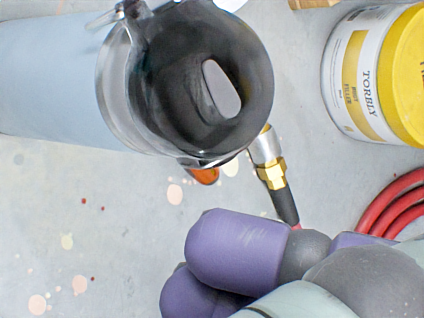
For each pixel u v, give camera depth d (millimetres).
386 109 778
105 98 477
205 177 748
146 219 746
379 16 806
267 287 162
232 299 172
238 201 797
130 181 734
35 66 542
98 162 717
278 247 162
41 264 697
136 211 740
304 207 840
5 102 585
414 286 119
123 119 472
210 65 460
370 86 785
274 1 801
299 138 830
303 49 823
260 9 793
